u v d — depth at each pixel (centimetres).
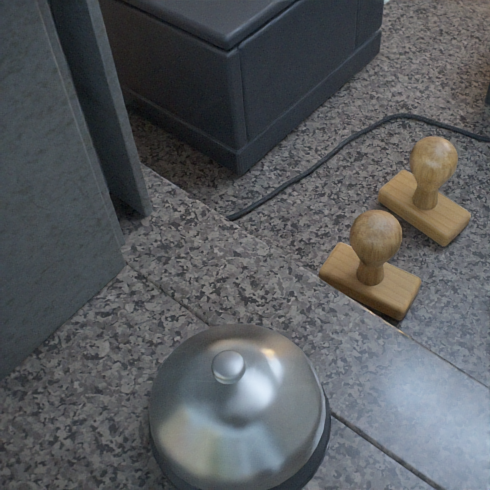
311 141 54.3
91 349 34.9
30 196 29.1
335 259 45.4
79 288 35.4
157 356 34.6
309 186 51.5
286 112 52.3
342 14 51.2
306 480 30.1
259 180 52.0
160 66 48.7
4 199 27.9
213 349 29.4
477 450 31.1
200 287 37.0
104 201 35.4
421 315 44.6
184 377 28.8
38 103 26.8
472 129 54.6
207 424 27.6
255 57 45.1
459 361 42.5
